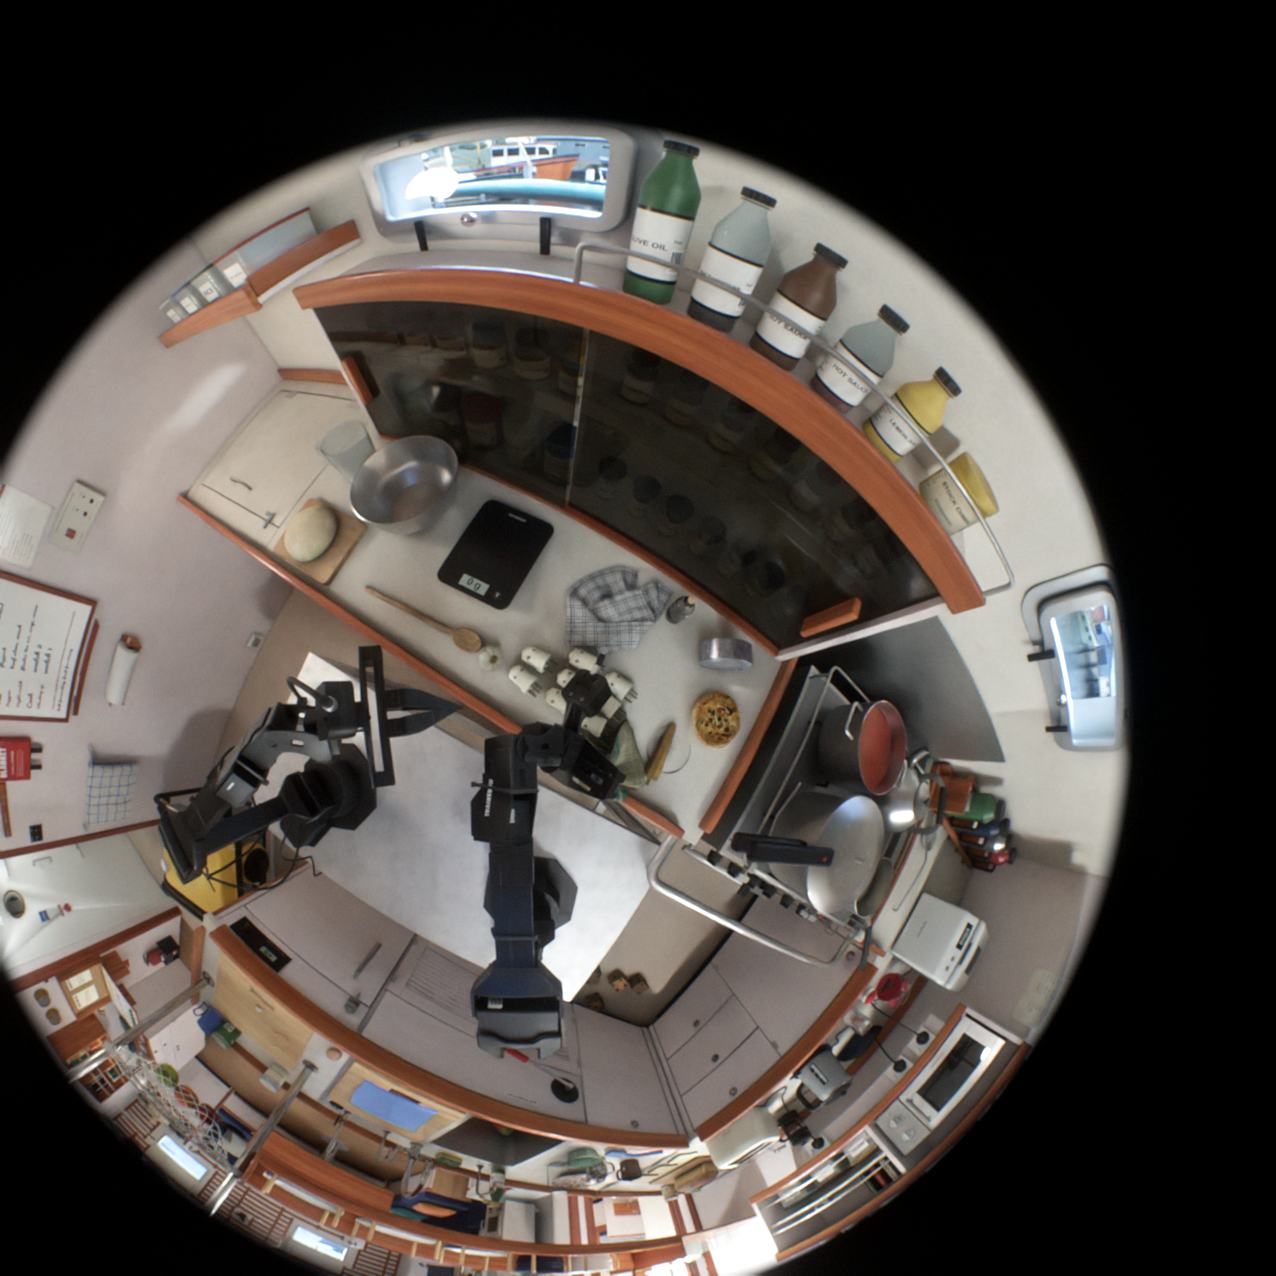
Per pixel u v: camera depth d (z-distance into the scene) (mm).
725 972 1278
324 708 236
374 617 684
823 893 470
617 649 671
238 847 1096
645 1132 660
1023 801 331
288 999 637
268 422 713
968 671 378
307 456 703
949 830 597
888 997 551
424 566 687
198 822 308
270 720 296
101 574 503
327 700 224
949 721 519
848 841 466
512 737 351
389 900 735
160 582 800
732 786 640
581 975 728
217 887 988
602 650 668
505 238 198
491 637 681
